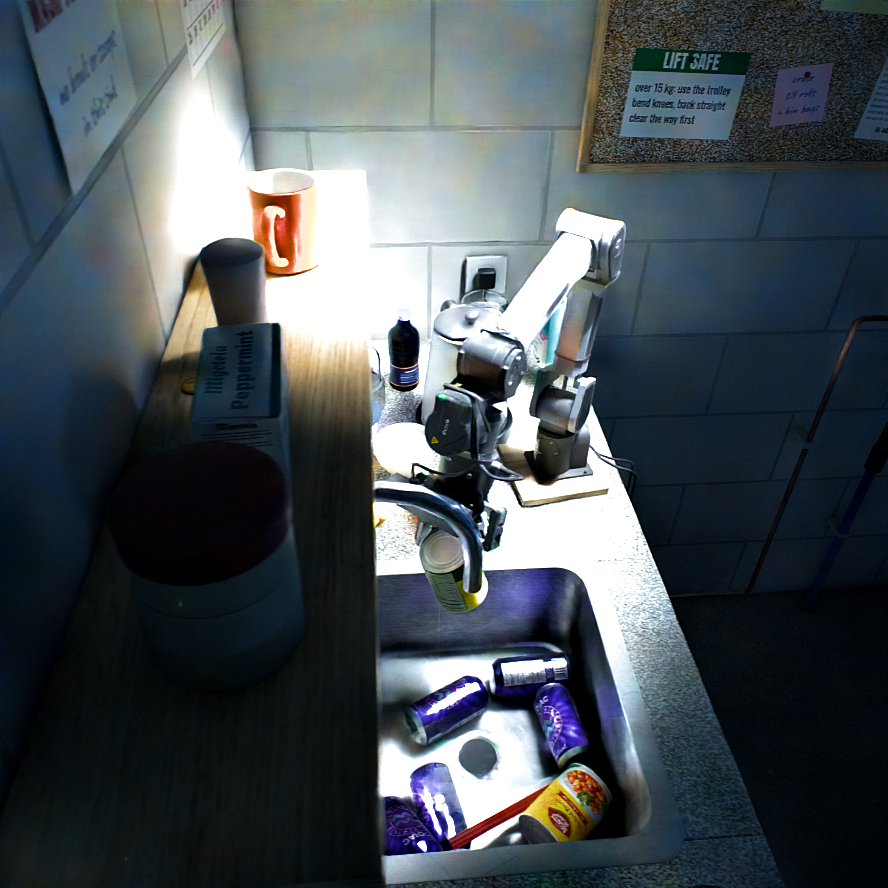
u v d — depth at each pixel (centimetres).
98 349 59.3
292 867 39.5
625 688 102.4
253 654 46.0
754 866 85.5
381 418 147.4
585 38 136.0
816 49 139.1
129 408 66.3
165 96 82.0
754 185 155.3
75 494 53.8
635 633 109.6
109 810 41.5
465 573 87.2
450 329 130.1
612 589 115.8
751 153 149.8
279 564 44.3
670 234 160.3
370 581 54.3
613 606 113.3
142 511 42.1
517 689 116.8
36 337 48.5
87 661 48.7
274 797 42.3
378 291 162.6
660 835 87.6
